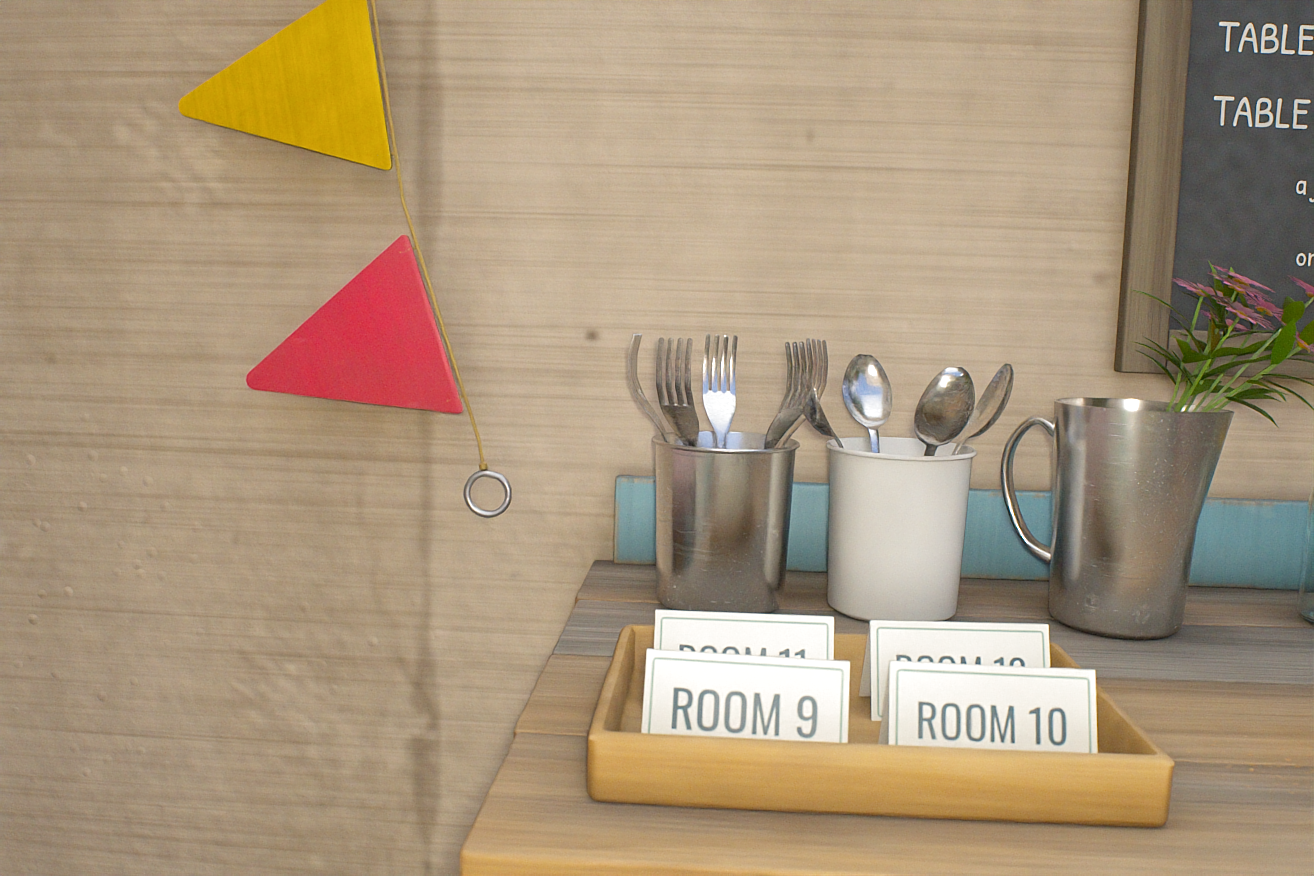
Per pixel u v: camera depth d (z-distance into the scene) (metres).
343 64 0.793
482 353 0.853
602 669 0.607
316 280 0.854
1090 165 0.810
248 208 0.849
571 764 0.478
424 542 0.875
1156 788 0.425
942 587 0.707
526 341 0.850
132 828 0.922
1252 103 0.788
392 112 0.834
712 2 0.811
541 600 0.876
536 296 0.845
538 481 0.864
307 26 0.791
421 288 0.810
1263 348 0.667
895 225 0.823
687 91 0.820
